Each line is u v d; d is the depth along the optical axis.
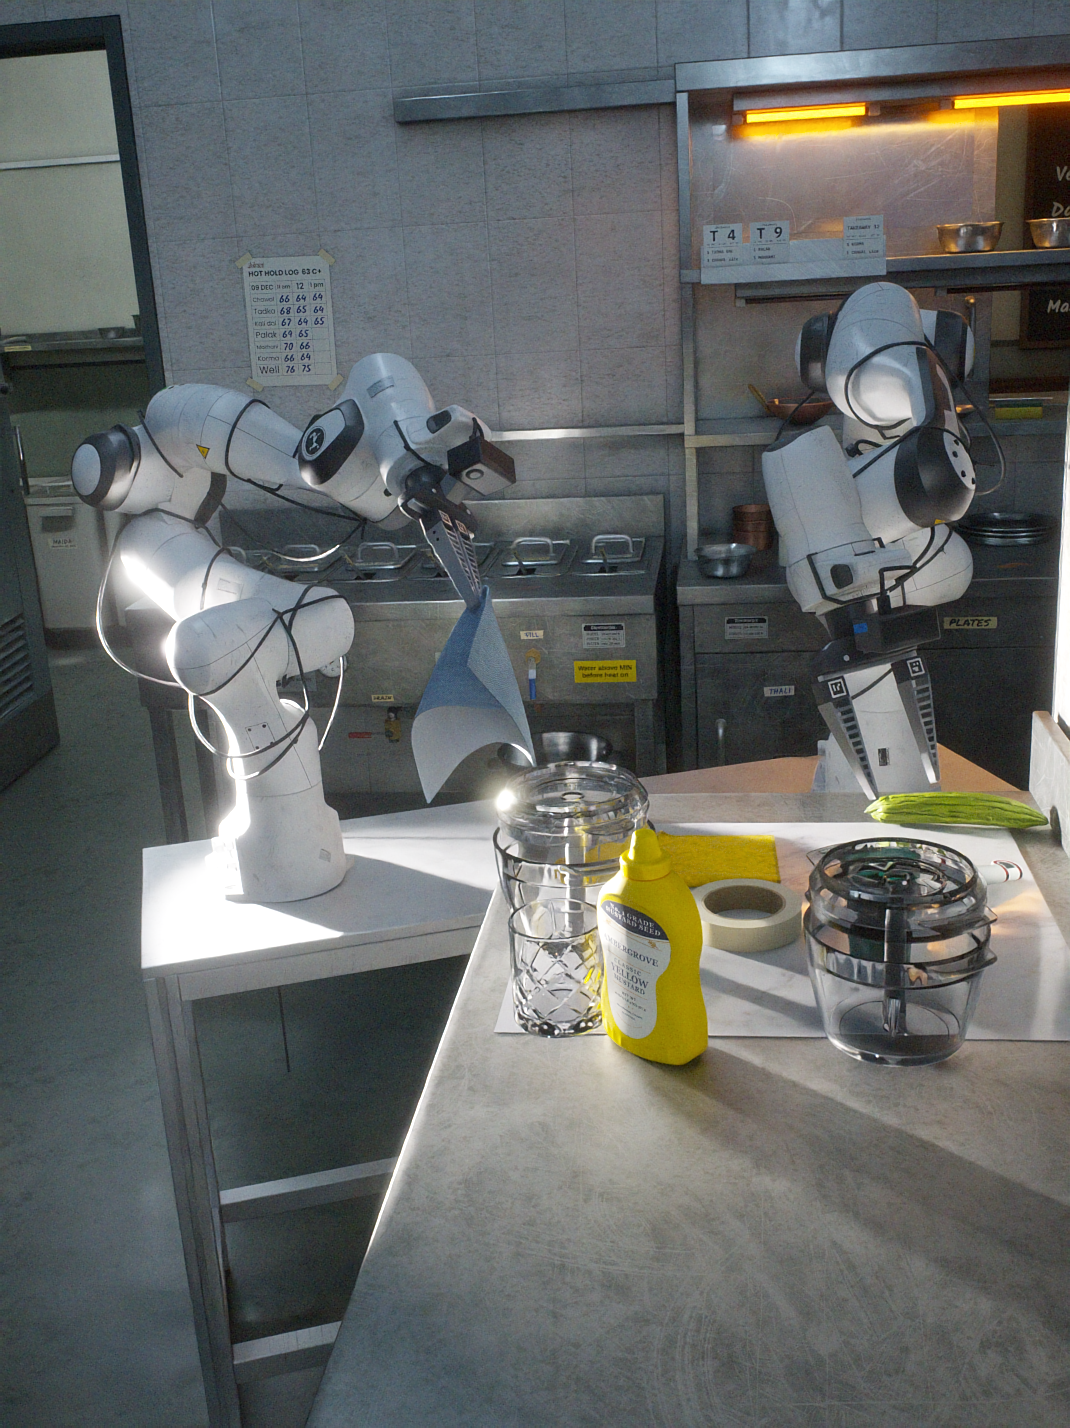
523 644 2.891
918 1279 0.901
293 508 3.495
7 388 4.461
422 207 3.288
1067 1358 0.829
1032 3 3.010
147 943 1.744
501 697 1.466
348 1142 2.566
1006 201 4.457
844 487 1.407
